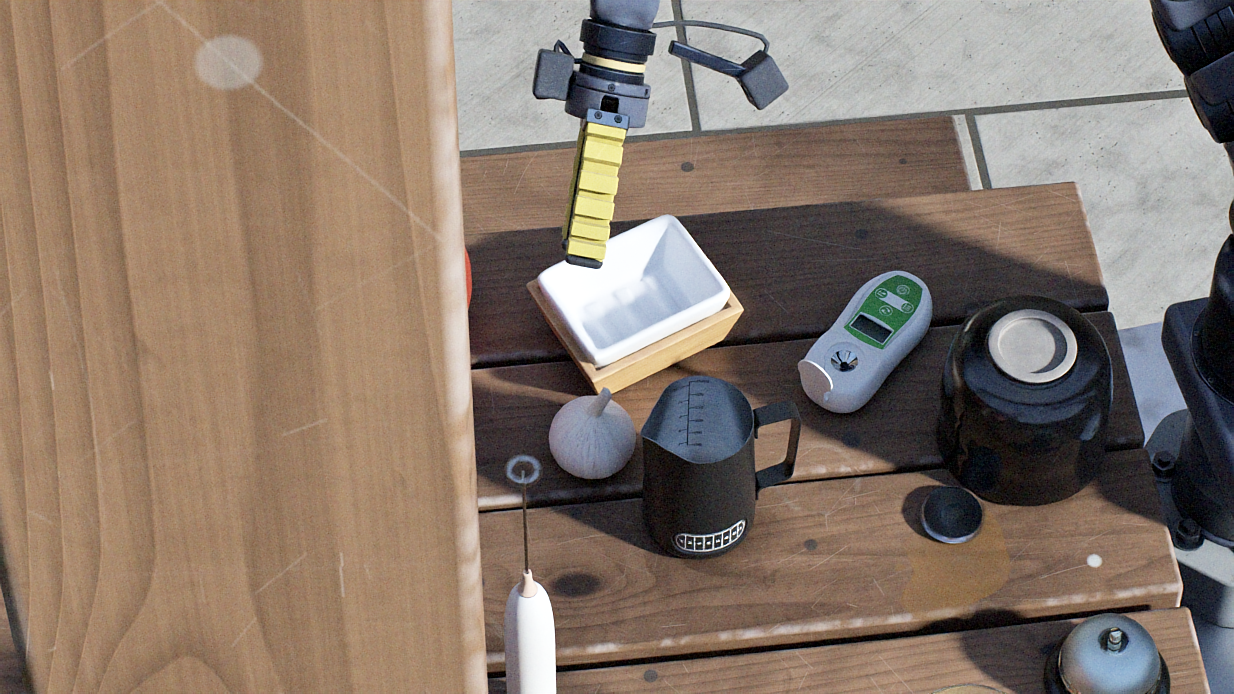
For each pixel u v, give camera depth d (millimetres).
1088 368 2097
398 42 487
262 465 550
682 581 2093
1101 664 1990
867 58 3512
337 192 508
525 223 2743
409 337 532
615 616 2075
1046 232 2295
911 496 2136
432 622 584
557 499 2146
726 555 2106
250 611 577
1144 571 2089
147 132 495
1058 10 3560
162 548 563
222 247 513
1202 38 1913
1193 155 3405
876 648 2053
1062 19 3550
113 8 477
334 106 495
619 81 1871
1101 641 2001
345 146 501
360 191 508
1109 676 1987
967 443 2110
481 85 3494
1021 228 2298
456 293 528
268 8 480
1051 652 2041
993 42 3526
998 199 2317
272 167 503
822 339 2199
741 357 2221
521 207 2755
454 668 594
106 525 557
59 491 550
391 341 532
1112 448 2170
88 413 537
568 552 2110
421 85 494
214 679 590
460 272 526
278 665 589
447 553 571
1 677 2047
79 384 532
